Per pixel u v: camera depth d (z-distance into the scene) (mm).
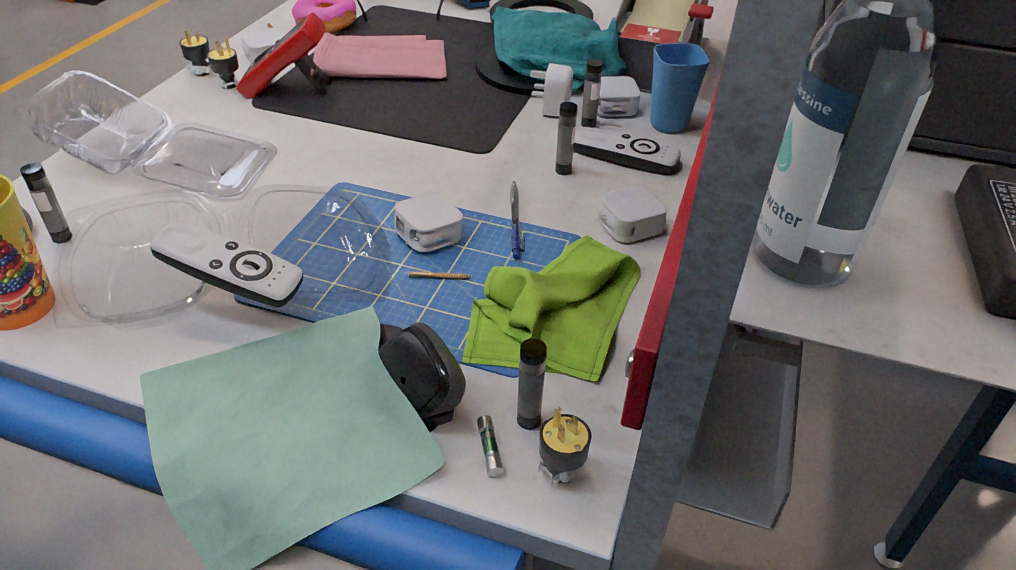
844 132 402
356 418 637
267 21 1250
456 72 1120
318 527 573
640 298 764
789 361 481
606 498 590
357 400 645
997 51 536
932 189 560
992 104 558
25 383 694
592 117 1001
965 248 508
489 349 700
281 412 644
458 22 1256
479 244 818
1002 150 578
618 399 665
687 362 414
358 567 585
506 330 714
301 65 1036
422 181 910
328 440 623
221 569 597
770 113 313
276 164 931
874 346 437
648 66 1072
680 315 395
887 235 517
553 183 914
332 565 589
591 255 799
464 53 1168
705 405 642
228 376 672
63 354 689
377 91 1070
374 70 1089
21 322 709
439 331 718
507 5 1289
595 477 604
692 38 1066
